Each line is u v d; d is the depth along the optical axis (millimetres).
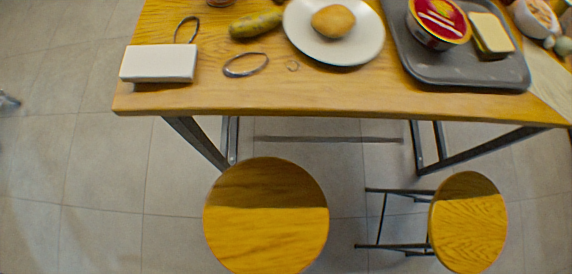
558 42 478
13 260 1044
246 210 633
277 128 1397
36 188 1198
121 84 399
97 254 1130
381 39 431
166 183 1275
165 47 393
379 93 418
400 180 1348
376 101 413
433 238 630
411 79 431
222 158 971
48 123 1326
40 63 1459
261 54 426
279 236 619
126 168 1283
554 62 495
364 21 453
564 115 443
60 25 1571
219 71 414
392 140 1414
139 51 383
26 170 1223
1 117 1312
